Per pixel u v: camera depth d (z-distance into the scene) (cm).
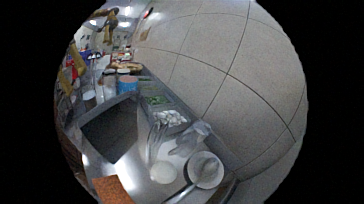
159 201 10.0
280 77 10.2
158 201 9.9
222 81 27.3
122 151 18.4
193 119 36.6
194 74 36.4
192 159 23.5
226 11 14.8
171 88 50.3
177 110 41.4
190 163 22.0
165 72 53.4
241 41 17.6
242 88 22.0
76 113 63.4
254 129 19.5
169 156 23.7
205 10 21.6
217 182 17.0
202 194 14.0
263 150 15.5
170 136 30.8
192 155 26.5
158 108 34.3
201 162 24.4
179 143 25.9
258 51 14.2
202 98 34.9
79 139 44.0
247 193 7.8
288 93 8.4
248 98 20.9
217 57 26.7
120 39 675.1
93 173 6.7
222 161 26.4
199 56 32.6
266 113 16.1
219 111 29.7
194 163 22.6
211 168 22.5
